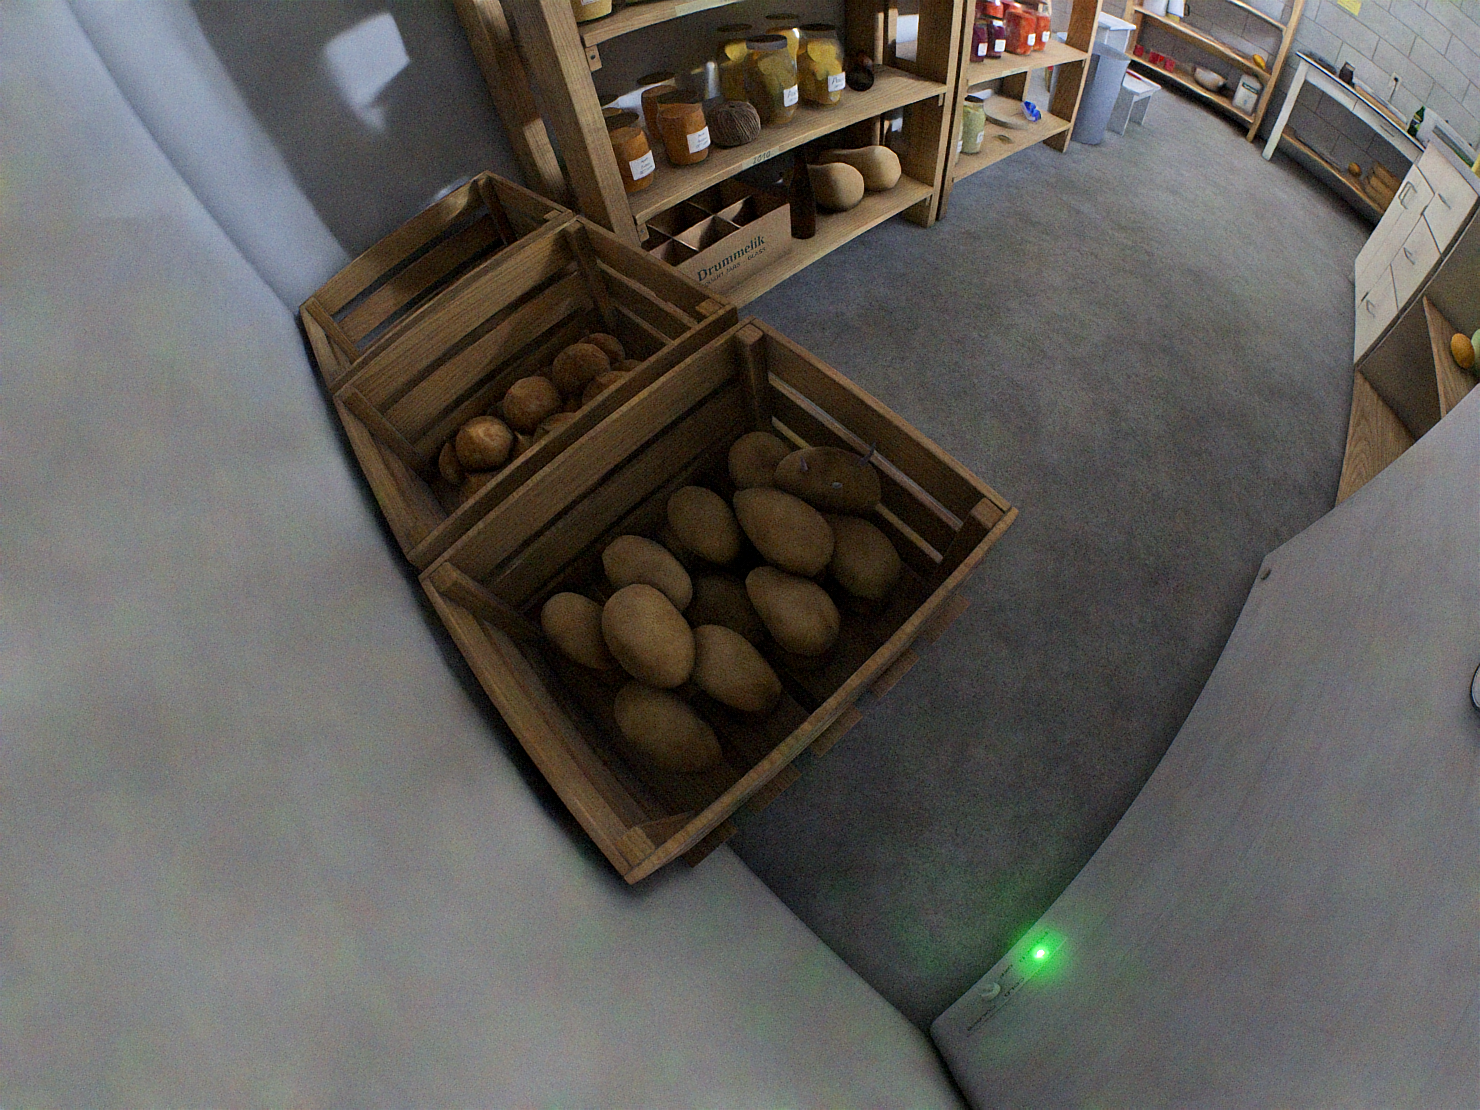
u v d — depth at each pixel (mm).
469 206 763
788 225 1014
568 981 203
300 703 195
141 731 99
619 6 522
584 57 484
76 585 96
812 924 718
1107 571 874
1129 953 406
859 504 489
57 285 116
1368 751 270
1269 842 337
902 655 576
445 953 156
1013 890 693
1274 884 288
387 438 623
